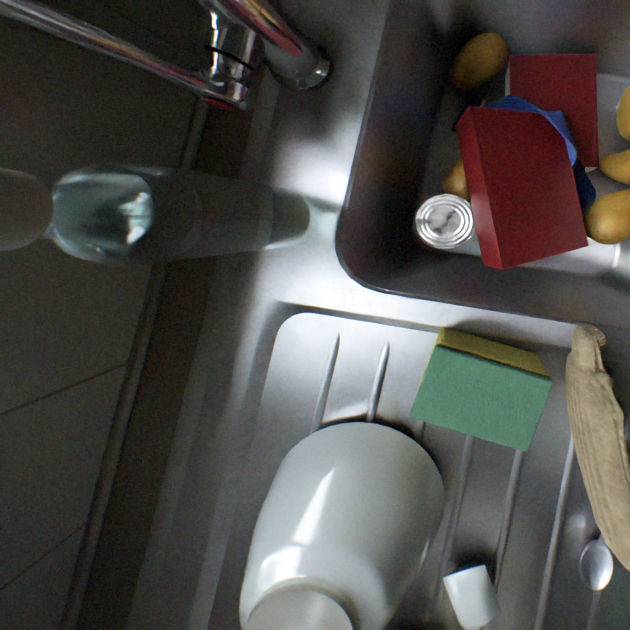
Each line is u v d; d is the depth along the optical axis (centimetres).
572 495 18.4
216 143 18.9
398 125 24.6
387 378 18.7
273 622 12.1
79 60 13.1
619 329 18.4
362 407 18.6
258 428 18.6
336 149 18.7
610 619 18.1
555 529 18.2
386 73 20.4
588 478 14.0
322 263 18.4
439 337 16.7
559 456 18.5
